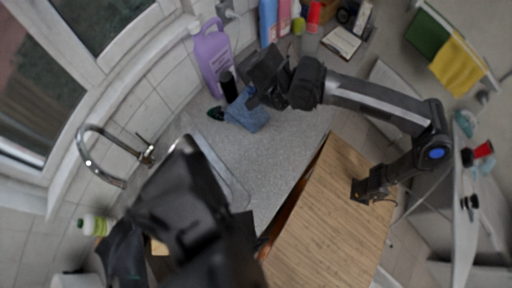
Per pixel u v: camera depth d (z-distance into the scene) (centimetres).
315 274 42.0
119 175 46.6
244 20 65.8
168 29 44.4
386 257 104.4
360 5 69.5
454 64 40.0
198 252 9.2
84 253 35.4
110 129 36.3
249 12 65.0
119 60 34.8
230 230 12.6
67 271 23.5
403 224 113.3
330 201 50.9
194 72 60.2
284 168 50.6
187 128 57.9
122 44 33.1
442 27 42.3
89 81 28.3
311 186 53.3
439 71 50.5
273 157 52.2
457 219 37.1
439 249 83.6
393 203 48.0
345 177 53.7
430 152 15.3
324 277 41.3
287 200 133.3
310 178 54.4
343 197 51.0
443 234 73.6
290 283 41.5
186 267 5.6
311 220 48.9
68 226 26.3
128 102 39.3
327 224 48.0
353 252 43.4
